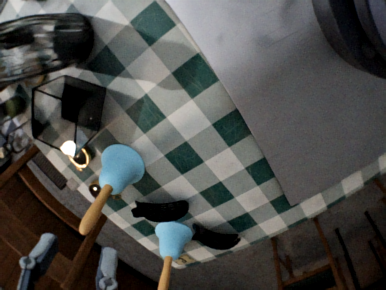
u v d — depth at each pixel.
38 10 0.232
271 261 1.689
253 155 0.321
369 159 0.296
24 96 0.303
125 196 0.384
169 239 0.380
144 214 0.358
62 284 0.476
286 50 0.237
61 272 0.503
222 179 0.347
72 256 1.446
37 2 0.225
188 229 0.406
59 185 1.447
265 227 0.396
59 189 1.477
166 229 0.398
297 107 0.270
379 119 0.261
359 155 0.295
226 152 0.323
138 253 1.763
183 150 0.327
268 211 0.374
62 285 0.473
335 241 1.540
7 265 0.919
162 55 0.264
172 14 0.238
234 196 0.362
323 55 0.233
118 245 1.739
